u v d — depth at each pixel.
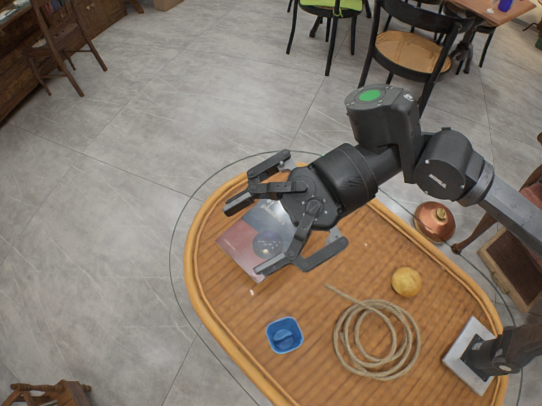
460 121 1.689
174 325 1.086
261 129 1.651
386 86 0.294
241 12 2.555
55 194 1.447
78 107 1.865
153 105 1.811
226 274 0.705
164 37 2.344
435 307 0.641
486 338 0.560
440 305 0.639
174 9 2.709
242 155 1.550
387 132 0.289
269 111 1.733
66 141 1.676
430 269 0.695
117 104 1.844
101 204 1.403
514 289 1.050
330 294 0.676
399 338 0.607
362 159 0.305
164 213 1.368
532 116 1.751
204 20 2.490
